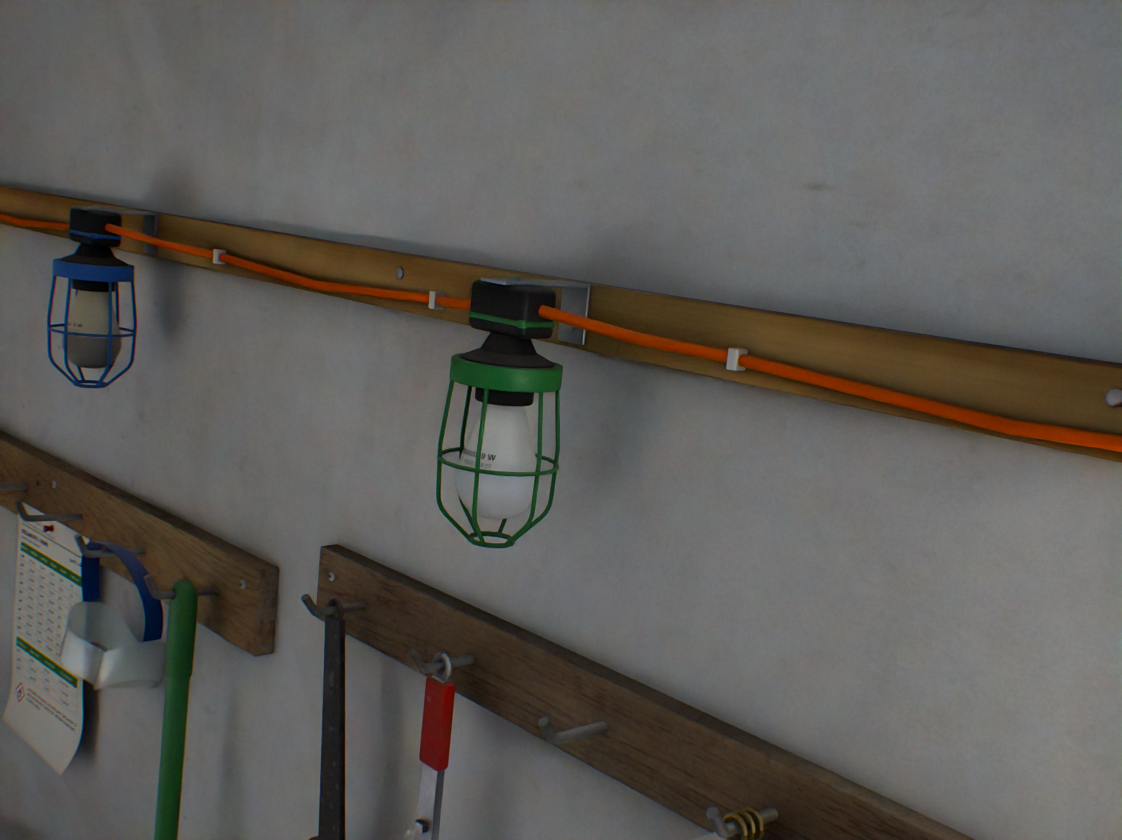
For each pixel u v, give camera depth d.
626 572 0.972
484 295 0.926
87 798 1.691
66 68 1.644
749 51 0.870
